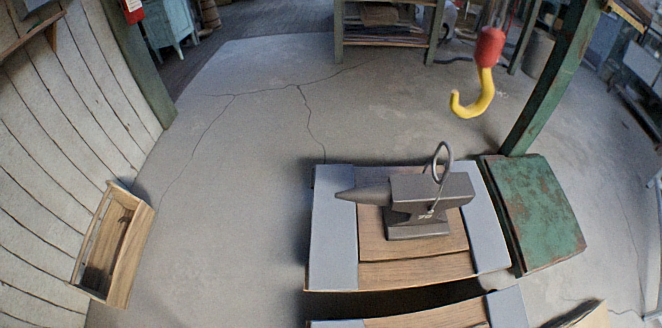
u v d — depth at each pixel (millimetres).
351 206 778
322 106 1378
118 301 530
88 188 672
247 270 746
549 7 2920
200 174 1049
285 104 1404
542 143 1129
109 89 802
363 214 764
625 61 1310
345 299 680
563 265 626
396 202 576
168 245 786
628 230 607
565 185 904
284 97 1456
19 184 309
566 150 1078
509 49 2167
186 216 888
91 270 568
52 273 374
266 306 659
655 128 1000
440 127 1236
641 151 998
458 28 2408
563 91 651
